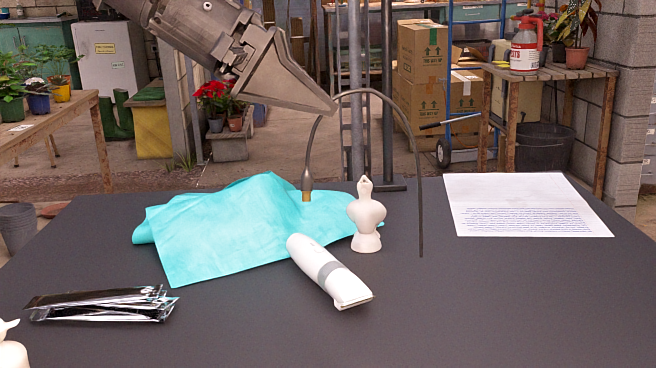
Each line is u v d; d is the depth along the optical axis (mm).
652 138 3157
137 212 1003
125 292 701
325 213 893
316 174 3836
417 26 4142
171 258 803
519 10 6041
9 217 2288
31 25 6005
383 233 880
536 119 3032
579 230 862
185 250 813
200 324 668
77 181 3905
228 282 758
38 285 773
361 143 2409
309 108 475
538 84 2972
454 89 4091
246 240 819
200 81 4763
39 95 2292
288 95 474
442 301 693
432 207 969
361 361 592
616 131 2553
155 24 450
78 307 692
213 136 4048
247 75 440
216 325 665
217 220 843
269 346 623
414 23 4377
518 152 2767
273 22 6244
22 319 696
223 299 718
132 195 1084
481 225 892
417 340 622
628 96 2448
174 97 3928
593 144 2756
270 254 805
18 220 2303
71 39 6249
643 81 2428
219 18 445
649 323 636
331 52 6072
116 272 798
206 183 3751
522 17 2453
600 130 2597
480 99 4125
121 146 4695
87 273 799
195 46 451
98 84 6111
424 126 3388
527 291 707
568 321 645
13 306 725
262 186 881
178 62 3913
